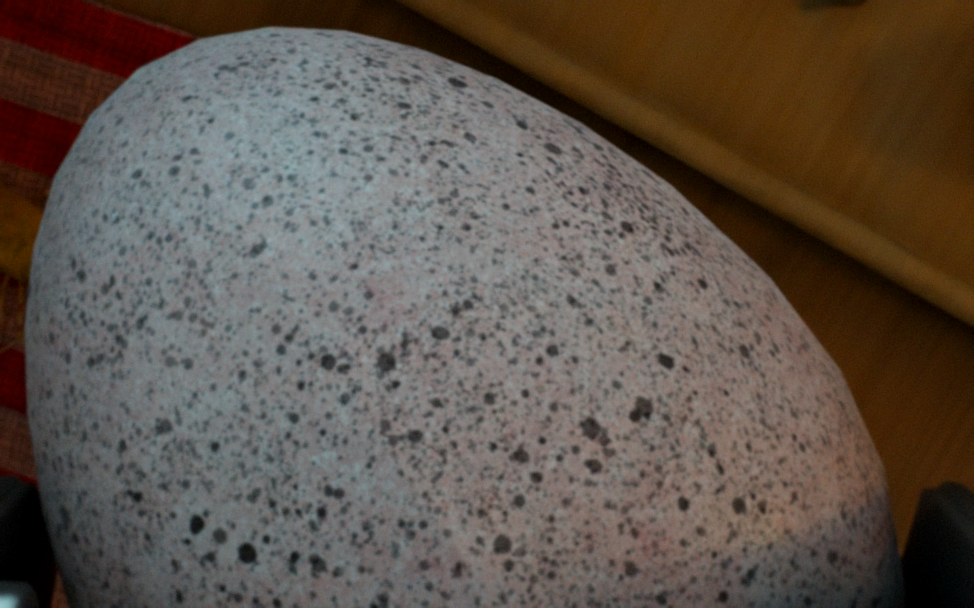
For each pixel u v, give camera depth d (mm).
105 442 134
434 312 128
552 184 136
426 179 133
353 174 132
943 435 395
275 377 128
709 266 140
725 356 135
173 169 134
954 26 389
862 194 391
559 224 134
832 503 137
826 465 138
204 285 130
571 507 126
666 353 132
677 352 133
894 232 391
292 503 127
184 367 130
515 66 392
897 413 396
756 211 398
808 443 137
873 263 380
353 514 126
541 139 140
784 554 132
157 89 140
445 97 139
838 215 380
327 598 126
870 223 391
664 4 394
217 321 129
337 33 146
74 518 137
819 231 380
